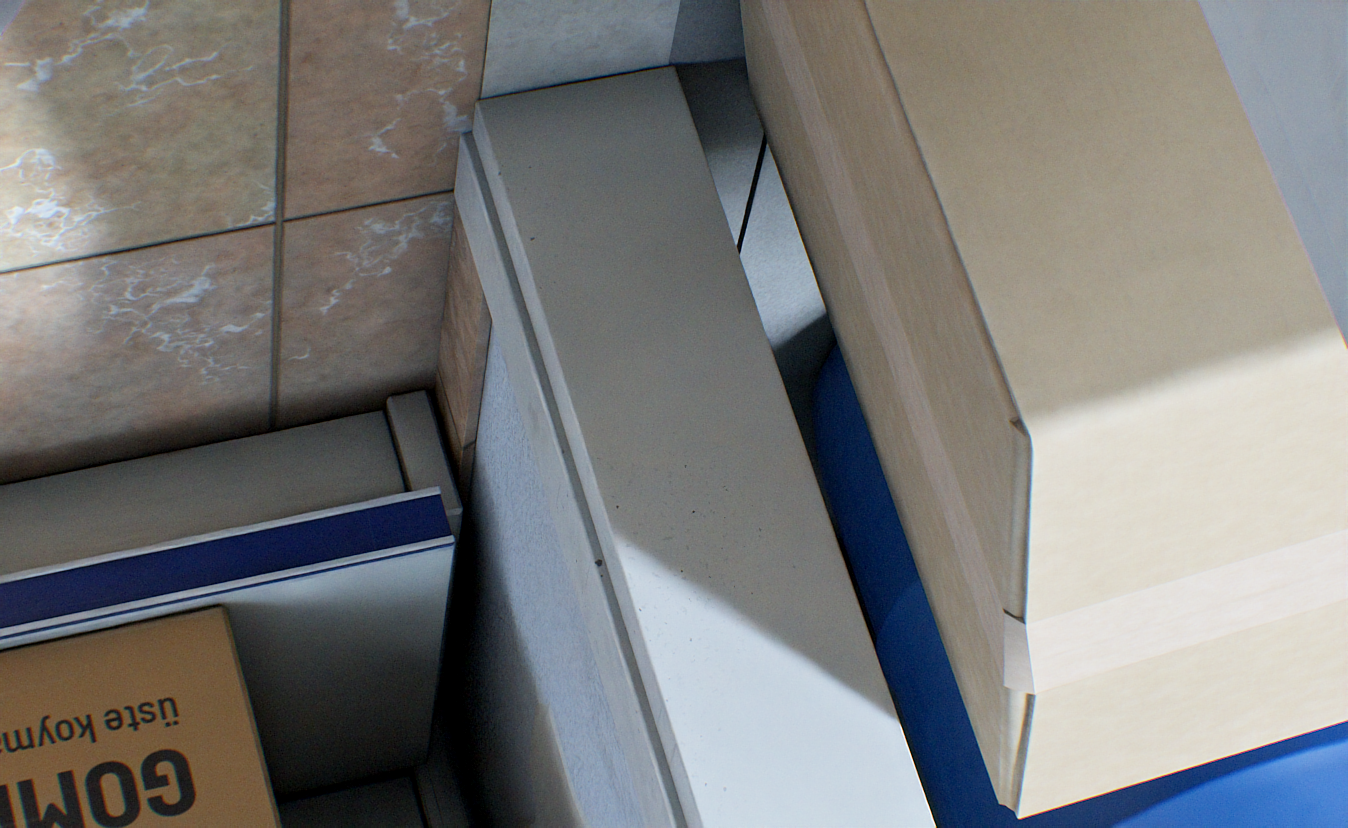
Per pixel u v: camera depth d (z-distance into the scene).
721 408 2.127
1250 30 1.048
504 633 2.500
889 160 1.738
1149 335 1.617
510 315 2.196
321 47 2.118
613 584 2.098
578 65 2.213
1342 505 1.770
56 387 2.374
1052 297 1.629
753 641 2.055
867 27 1.704
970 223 1.648
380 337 2.437
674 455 2.108
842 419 2.588
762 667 2.048
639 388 2.127
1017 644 1.820
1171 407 1.612
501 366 2.320
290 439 2.500
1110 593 1.786
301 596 2.422
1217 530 1.753
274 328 2.390
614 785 2.231
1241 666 1.930
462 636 2.673
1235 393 1.617
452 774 2.735
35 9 2.008
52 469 2.468
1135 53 1.680
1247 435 1.661
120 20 2.039
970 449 1.749
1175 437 1.640
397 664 2.562
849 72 1.783
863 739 2.033
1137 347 1.615
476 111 2.215
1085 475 1.650
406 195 2.288
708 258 2.176
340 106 2.178
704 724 2.027
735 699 2.037
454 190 2.292
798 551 2.086
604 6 2.165
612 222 2.181
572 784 2.363
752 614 2.064
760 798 2.009
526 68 2.200
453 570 2.551
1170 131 1.660
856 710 2.042
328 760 2.676
